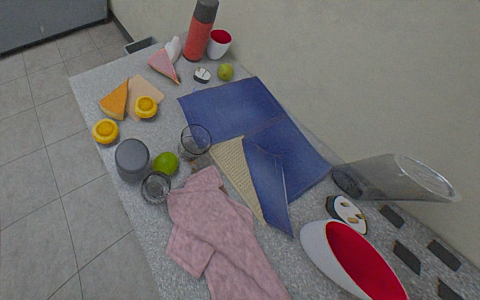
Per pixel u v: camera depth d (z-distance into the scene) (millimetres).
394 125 451
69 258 875
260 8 669
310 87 585
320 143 578
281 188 489
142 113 618
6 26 1545
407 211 495
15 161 1163
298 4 551
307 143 576
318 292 392
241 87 726
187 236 427
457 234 452
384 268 360
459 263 440
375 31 425
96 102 687
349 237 392
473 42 349
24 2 1507
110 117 650
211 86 734
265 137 590
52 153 1211
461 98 376
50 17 1698
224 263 393
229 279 377
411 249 444
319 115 583
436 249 448
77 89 720
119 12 1891
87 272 847
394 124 450
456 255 448
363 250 380
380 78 442
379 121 468
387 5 399
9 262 868
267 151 560
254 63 759
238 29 783
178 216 436
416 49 390
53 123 1353
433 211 462
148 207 474
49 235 927
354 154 534
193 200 455
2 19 1495
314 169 524
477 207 417
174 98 701
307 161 538
